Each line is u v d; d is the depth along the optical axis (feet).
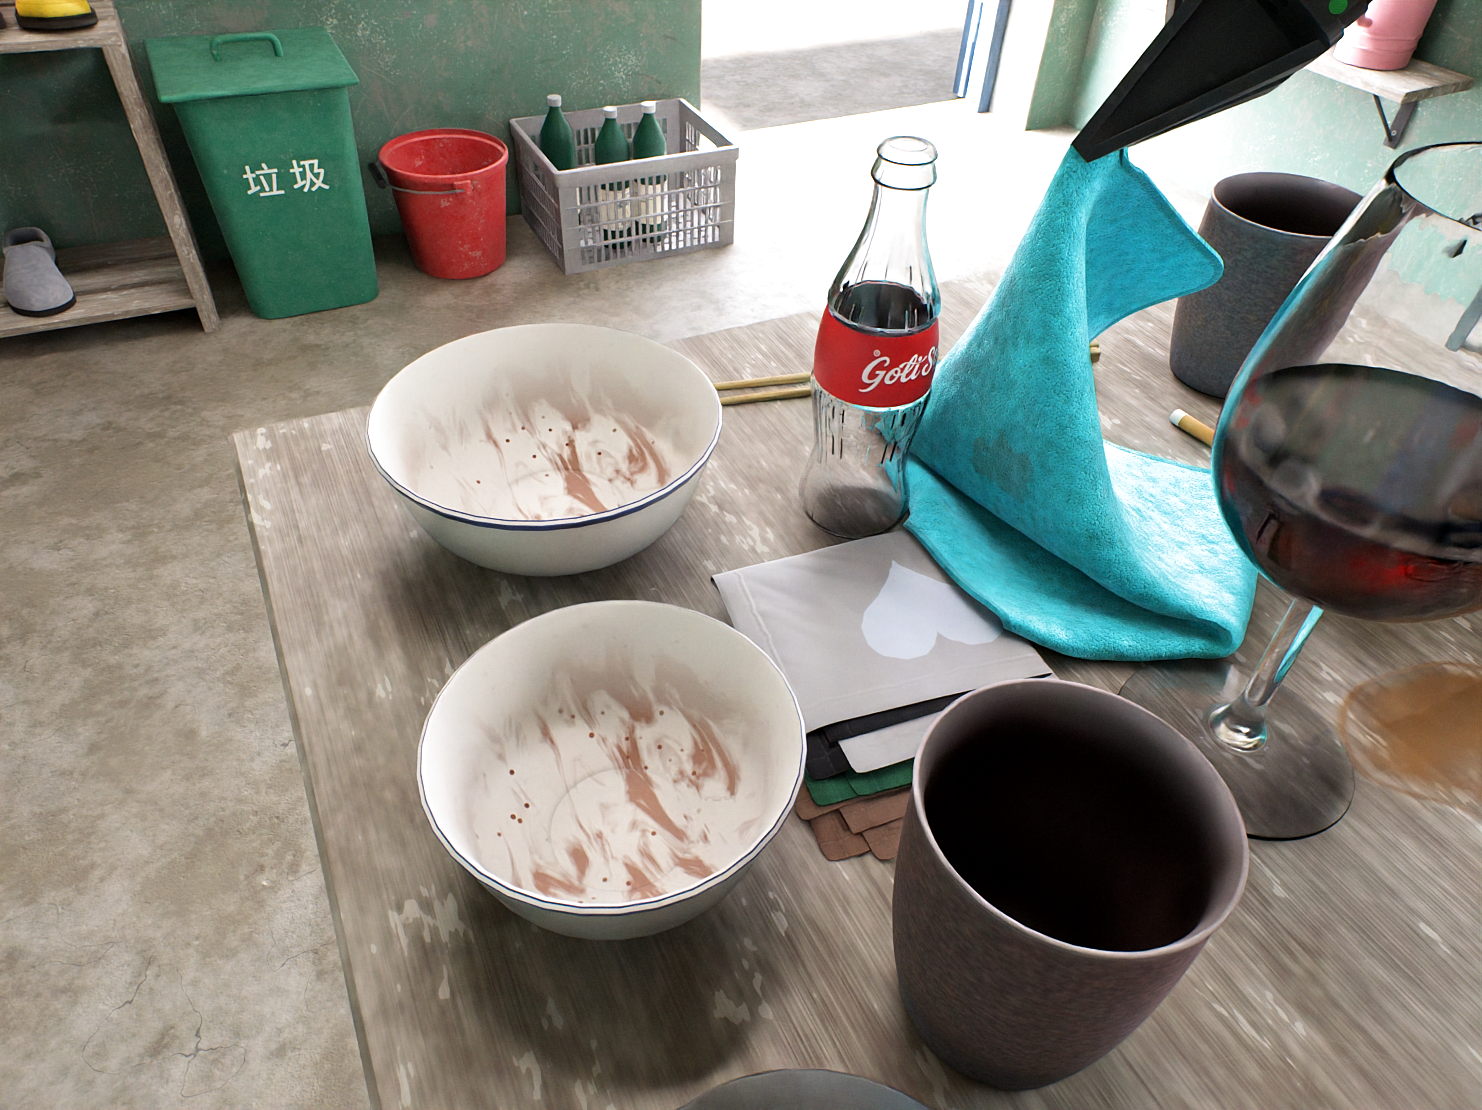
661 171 7.077
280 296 6.565
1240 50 1.237
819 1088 0.892
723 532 1.580
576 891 1.100
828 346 1.385
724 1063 1.002
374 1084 0.980
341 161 6.201
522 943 1.083
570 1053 1.004
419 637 1.397
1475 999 1.083
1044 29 9.084
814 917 1.116
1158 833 0.943
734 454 1.729
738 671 1.180
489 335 1.609
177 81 5.730
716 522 1.597
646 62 7.670
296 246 6.407
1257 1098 1.000
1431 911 1.154
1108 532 1.389
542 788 1.191
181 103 5.686
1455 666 1.429
